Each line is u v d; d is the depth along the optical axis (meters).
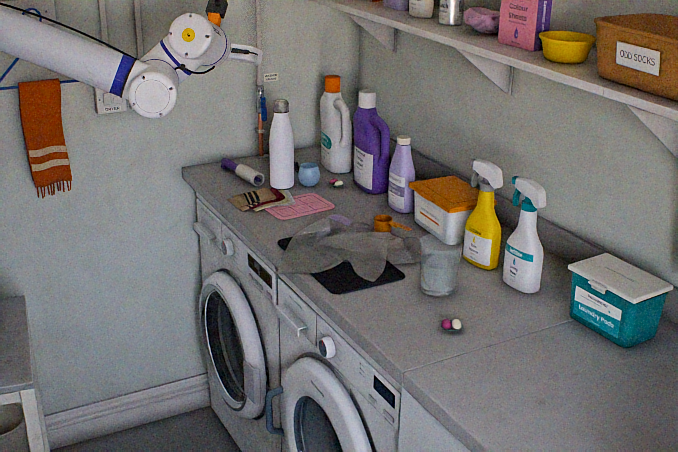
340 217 2.314
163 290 2.799
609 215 1.946
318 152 2.812
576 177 2.020
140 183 2.623
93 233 2.608
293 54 2.713
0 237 2.471
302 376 2.063
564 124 2.023
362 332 1.760
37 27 1.696
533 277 1.904
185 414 2.992
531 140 2.140
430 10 2.178
